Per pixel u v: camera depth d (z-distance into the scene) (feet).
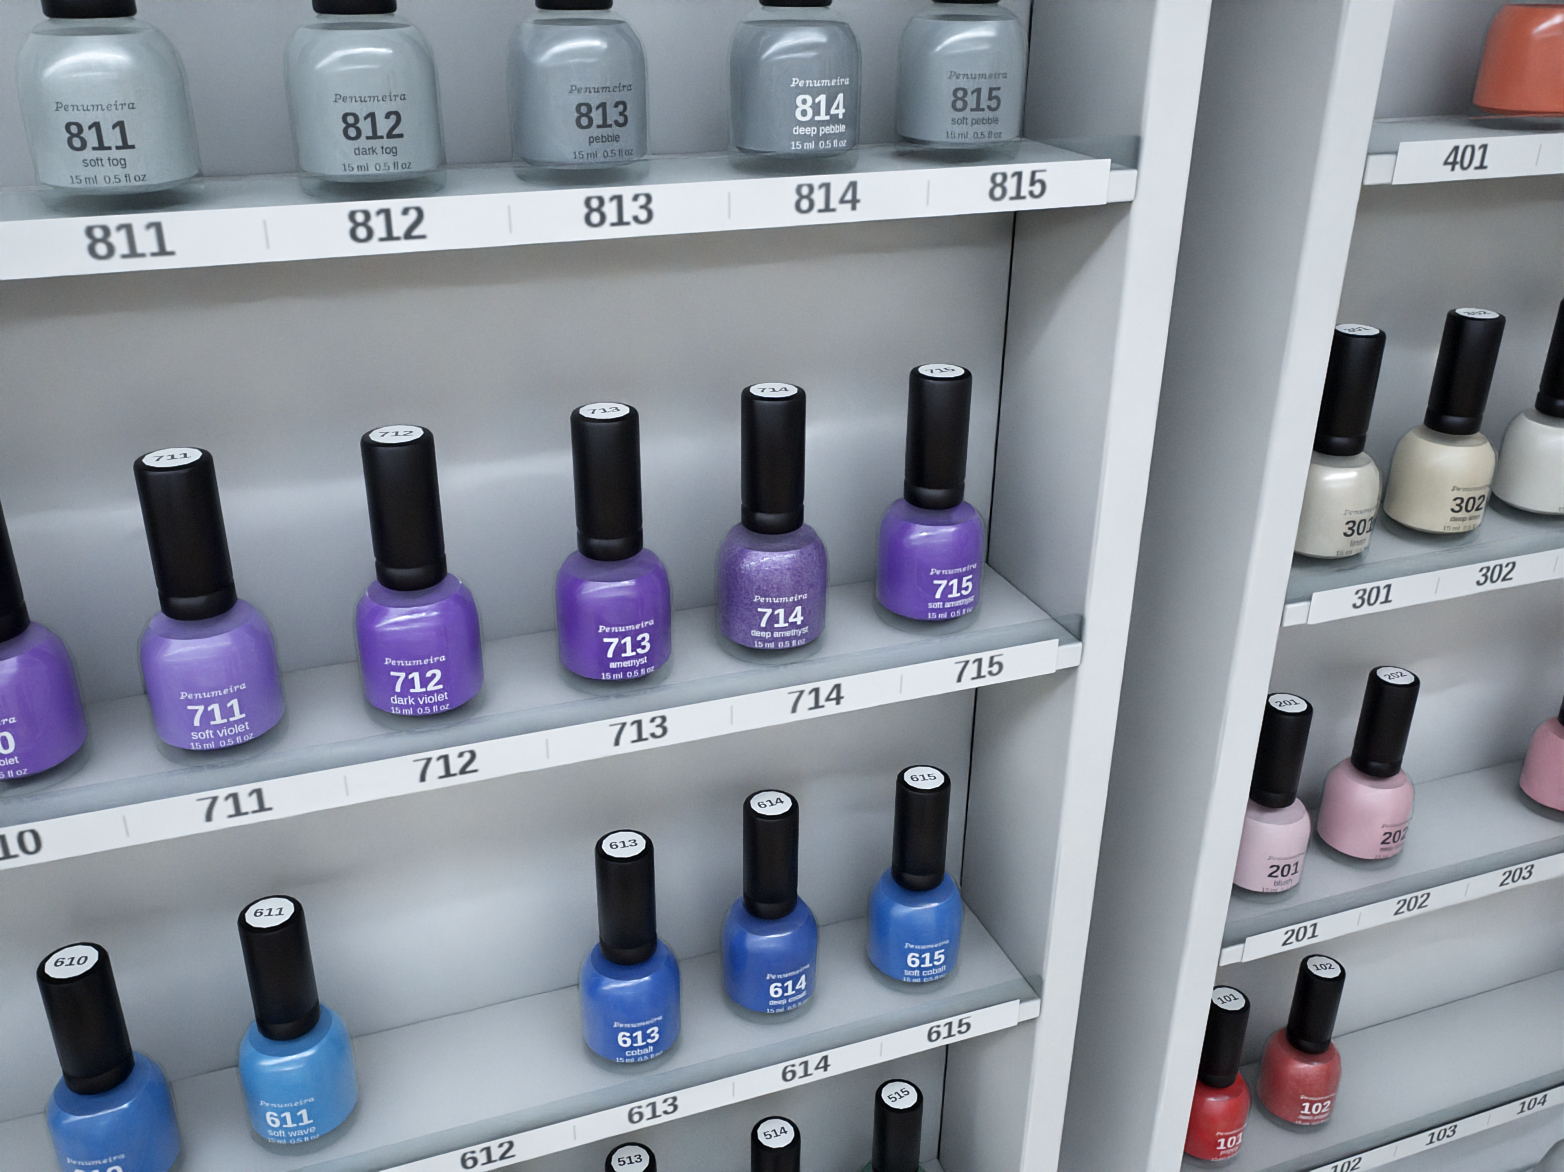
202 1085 1.424
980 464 1.468
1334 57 1.193
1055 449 1.353
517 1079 1.434
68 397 1.133
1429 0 1.428
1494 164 1.291
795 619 1.284
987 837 1.616
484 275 1.209
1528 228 1.597
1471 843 1.810
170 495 1.065
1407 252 1.550
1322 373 1.323
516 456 1.286
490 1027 1.501
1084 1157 1.900
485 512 1.298
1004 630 1.377
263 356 1.173
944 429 1.294
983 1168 1.763
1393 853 1.742
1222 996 1.826
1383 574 1.500
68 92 0.916
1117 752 1.674
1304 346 1.302
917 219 1.329
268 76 1.089
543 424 1.283
